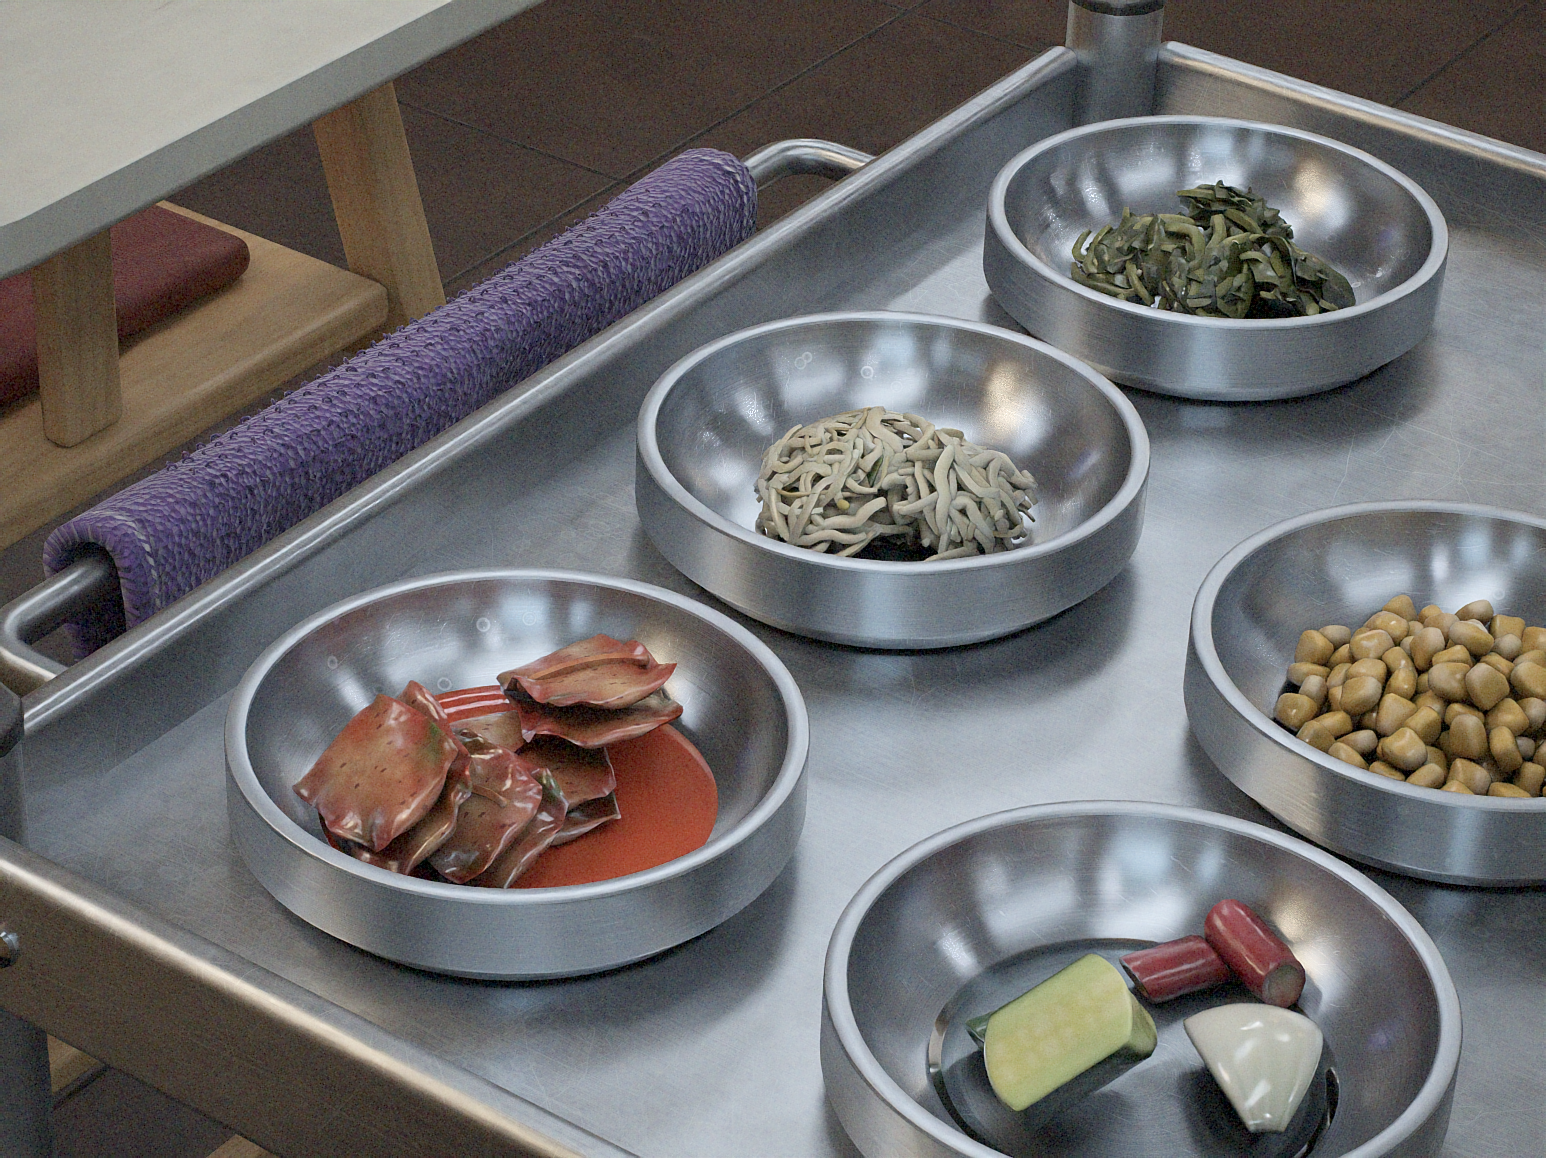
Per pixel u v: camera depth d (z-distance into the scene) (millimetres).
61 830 717
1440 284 886
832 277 911
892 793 737
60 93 1217
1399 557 789
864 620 766
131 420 1423
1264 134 940
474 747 706
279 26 1267
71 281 1367
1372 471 848
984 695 767
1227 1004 661
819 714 759
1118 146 940
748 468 828
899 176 923
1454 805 699
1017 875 691
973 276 920
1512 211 944
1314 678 752
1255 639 768
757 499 801
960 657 778
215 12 1275
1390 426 866
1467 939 704
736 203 945
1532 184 938
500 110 2915
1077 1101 636
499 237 2737
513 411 815
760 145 2881
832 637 778
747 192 949
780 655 776
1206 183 943
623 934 672
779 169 973
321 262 1536
